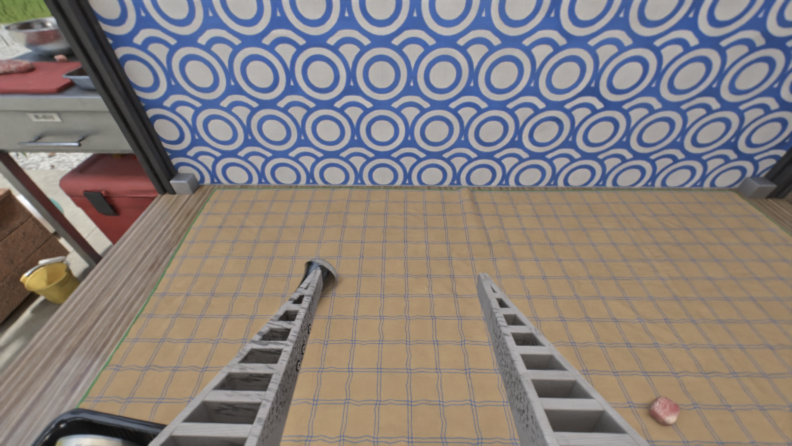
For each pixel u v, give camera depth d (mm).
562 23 546
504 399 426
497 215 696
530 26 549
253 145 708
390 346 480
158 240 643
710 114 649
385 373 451
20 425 405
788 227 670
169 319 513
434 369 455
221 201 732
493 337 138
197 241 639
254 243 635
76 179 1093
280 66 597
